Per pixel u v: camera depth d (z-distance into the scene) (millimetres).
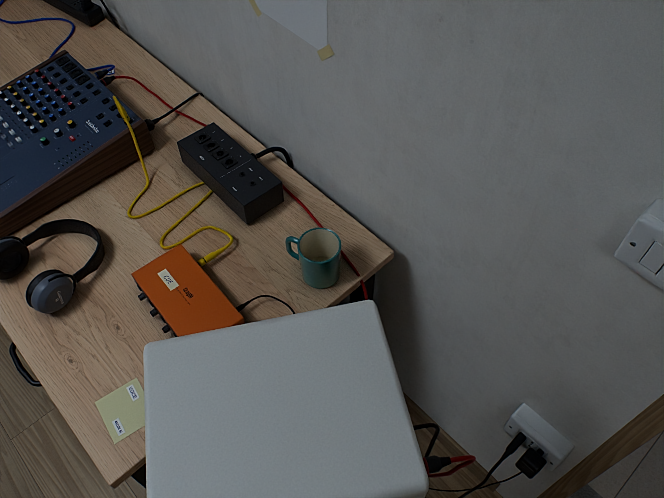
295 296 1100
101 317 1081
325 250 1127
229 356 608
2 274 1102
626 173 685
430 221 1063
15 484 1634
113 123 1274
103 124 1275
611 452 1056
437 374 1443
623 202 712
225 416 570
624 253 700
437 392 1511
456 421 1528
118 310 1089
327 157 1218
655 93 601
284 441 555
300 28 1016
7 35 1618
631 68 605
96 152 1227
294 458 545
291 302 1093
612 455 1059
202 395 584
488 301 1073
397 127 972
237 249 1168
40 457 1677
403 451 547
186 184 1275
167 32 1473
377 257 1150
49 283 1034
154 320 1075
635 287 779
